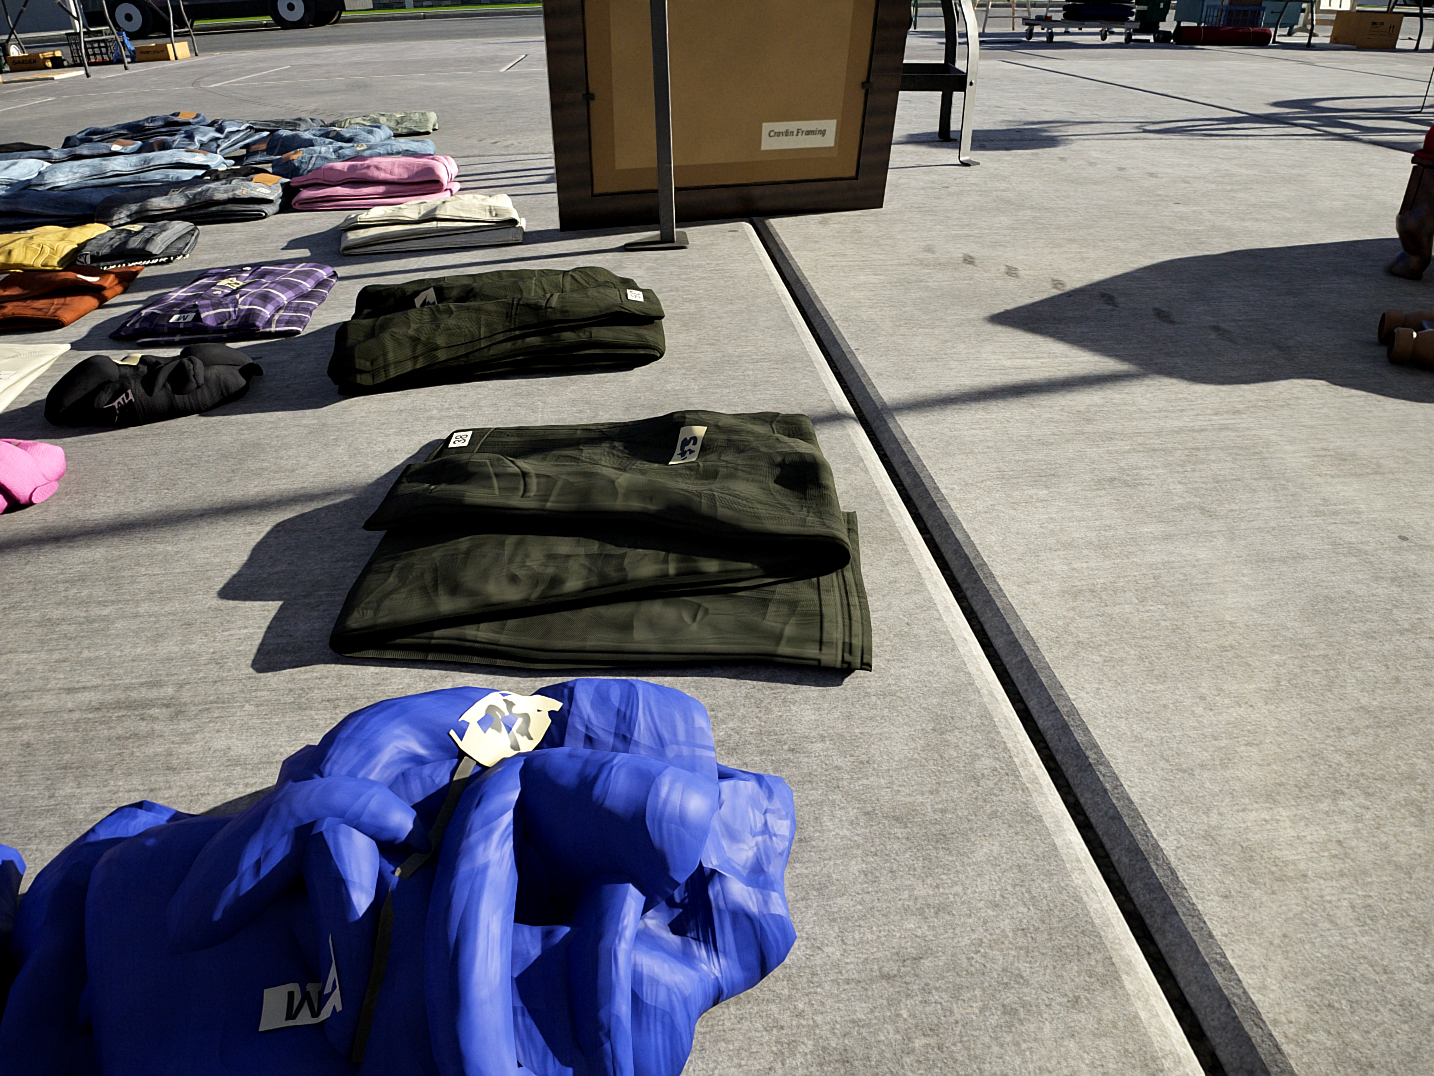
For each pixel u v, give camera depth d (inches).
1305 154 95.38
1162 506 31.13
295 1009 13.31
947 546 29.70
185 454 35.95
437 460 31.17
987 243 62.06
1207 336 45.78
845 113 66.40
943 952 17.00
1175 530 29.77
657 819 14.50
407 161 77.38
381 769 15.08
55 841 19.39
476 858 13.91
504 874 14.02
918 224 67.01
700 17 59.82
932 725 22.24
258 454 35.80
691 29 60.17
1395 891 17.74
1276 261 58.08
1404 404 38.36
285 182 77.53
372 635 25.06
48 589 27.86
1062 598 26.64
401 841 14.29
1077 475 33.14
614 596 26.00
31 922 14.94
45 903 14.91
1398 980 16.10
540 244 63.62
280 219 73.34
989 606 26.68
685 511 27.58
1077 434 36.09
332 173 76.86
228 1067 12.42
